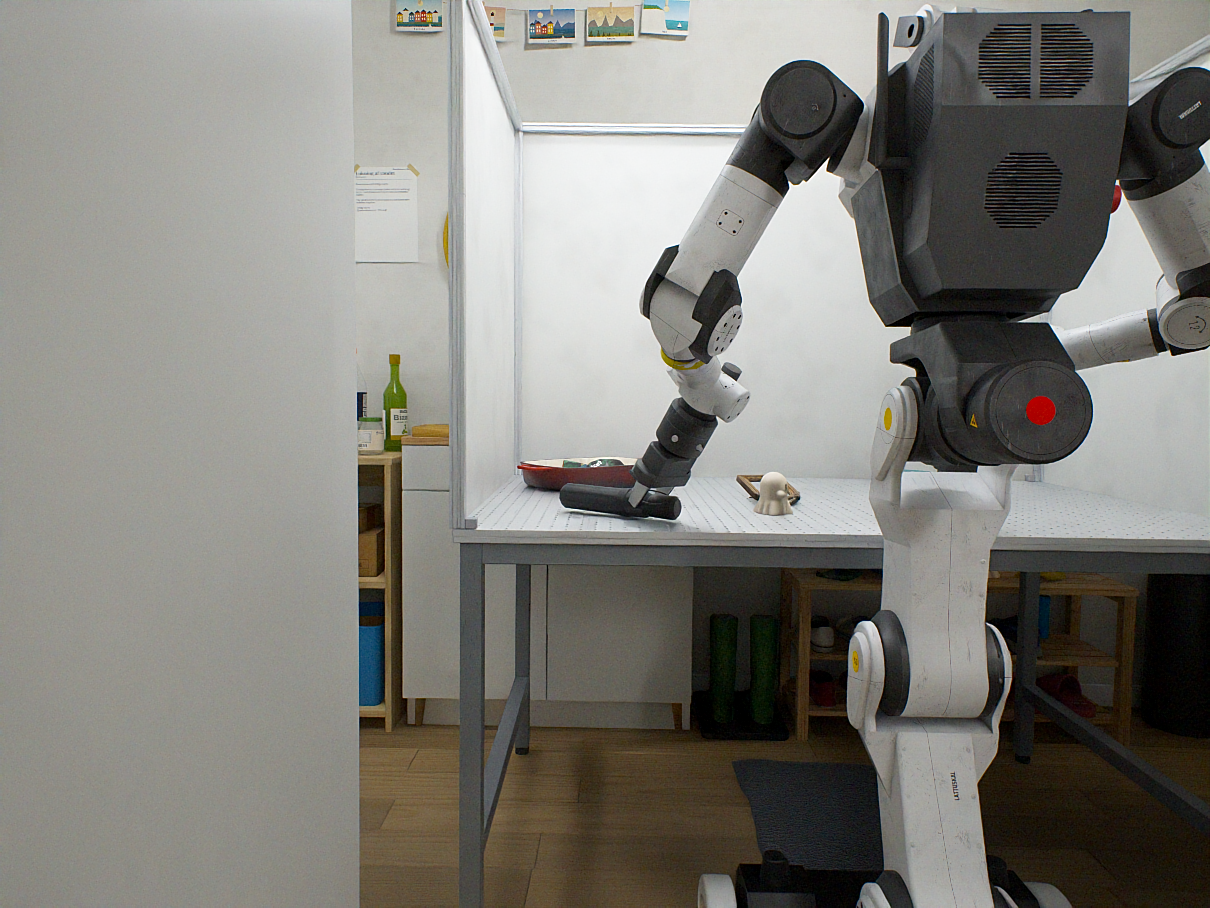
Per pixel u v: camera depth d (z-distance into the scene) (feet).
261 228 2.038
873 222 3.501
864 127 3.420
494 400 6.131
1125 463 6.244
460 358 4.497
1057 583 7.938
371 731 7.982
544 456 7.466
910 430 3.416
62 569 1.302
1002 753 7.690
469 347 5.027
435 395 8.866
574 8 8.504
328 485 2.557
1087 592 7.727
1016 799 6.832
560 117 8.635
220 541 1.835
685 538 4.558
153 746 1.575
